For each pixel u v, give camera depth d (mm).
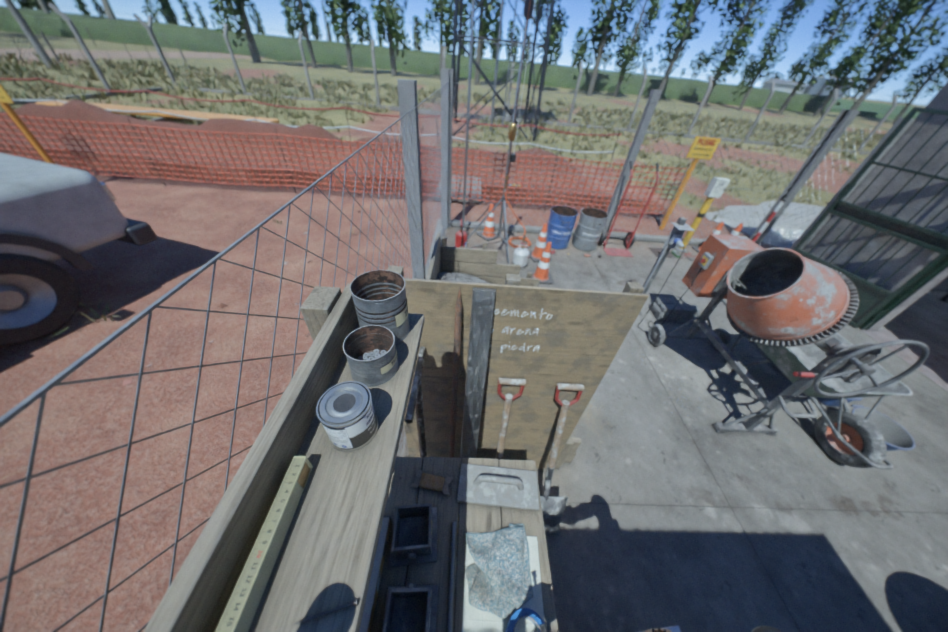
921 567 1760
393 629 829
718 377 2768
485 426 1632
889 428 2319
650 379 2685
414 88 1644
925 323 3727
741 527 1844
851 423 2118
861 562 1755
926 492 2103
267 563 325
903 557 1791
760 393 2223
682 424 2361
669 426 2338
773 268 2252
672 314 3281
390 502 1067
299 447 436
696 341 3126
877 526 1910
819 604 1596
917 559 1789
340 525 371
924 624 1568
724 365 2892
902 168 3084
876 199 3460
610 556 1681
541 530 1040
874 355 1710
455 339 1131
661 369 2787
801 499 1999
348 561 346
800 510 1946
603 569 1635
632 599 1551
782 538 1817
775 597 1603
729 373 2817
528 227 4772
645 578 1620
